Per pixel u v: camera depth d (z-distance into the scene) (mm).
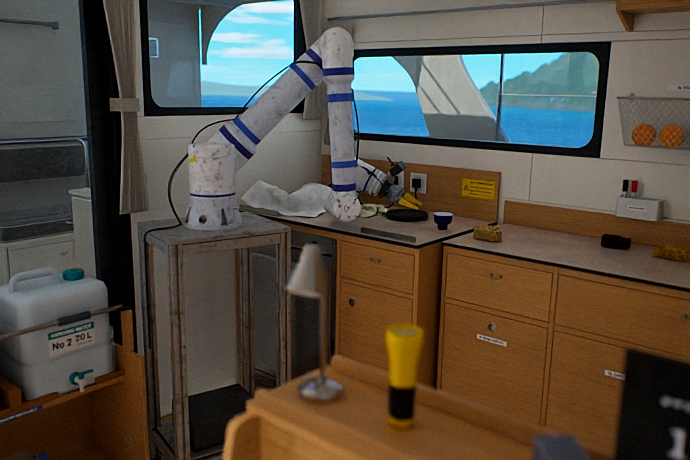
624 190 2270
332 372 1154
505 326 2171
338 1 3002
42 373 1999
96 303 2104
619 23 2233
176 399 2167
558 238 2348
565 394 2068
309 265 960
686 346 1813
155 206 2528
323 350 1063
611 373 1960
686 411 701
